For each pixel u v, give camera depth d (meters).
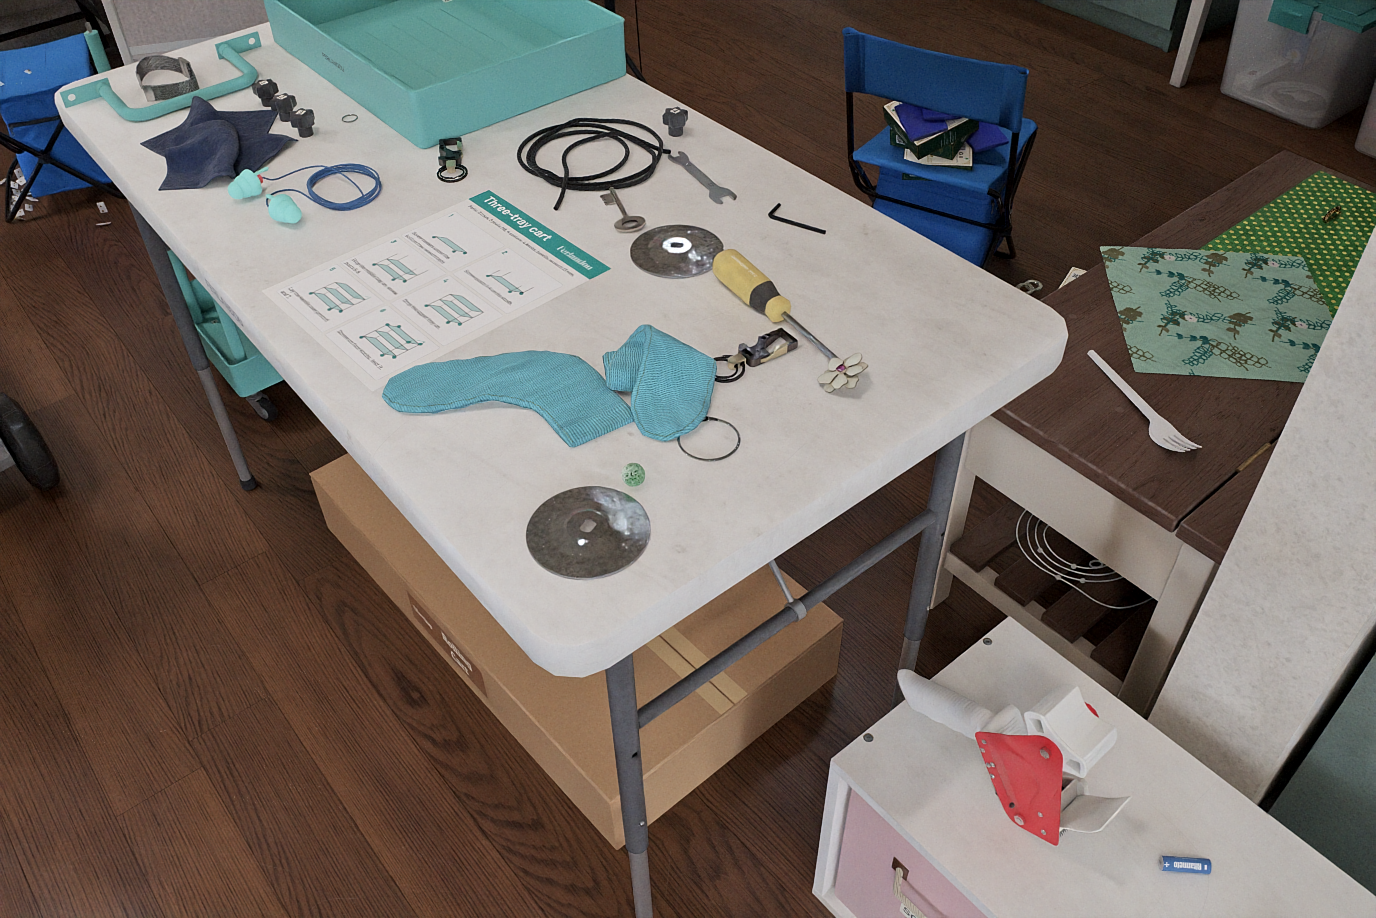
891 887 1.263
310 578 1.817
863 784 1.184
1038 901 1.088
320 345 1.060
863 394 1.000
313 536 1.884
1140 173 2.723
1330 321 1.524
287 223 1.219
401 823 1.503
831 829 1.290
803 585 1.796
